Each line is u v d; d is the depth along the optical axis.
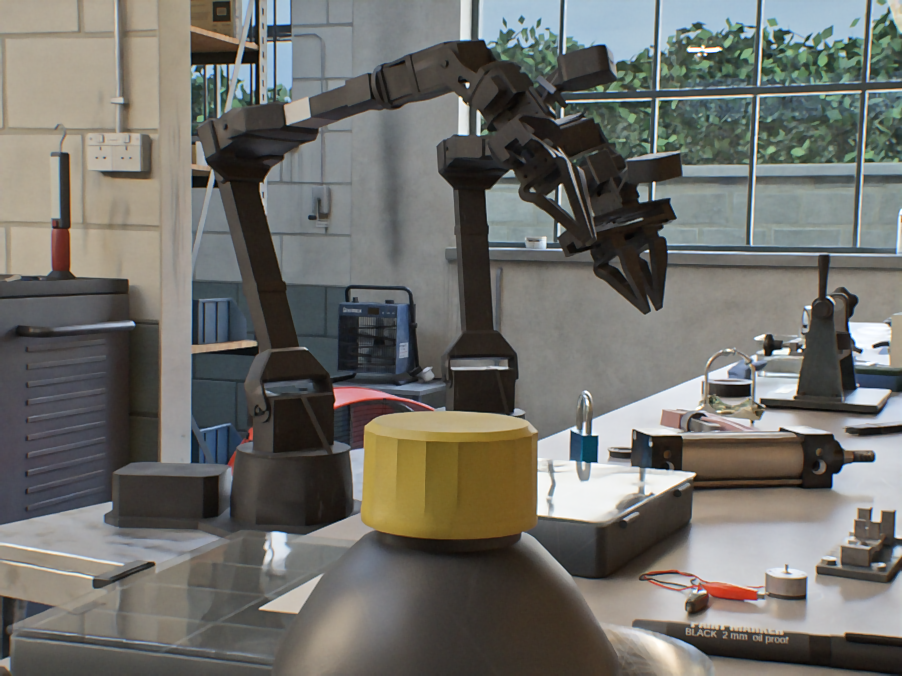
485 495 0.242
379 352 5.711
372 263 5.847
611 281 1.483
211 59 3.781
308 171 5.936
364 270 5.864
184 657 0.574
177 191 3.252
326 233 5.927
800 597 0.811
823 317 1.729
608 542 0.845
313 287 5.966
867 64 5.151
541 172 1.221
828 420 1.652
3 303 2.822
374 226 5.832
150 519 1.437
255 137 1.455
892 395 1.951
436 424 0.252
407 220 5.771
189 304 3.320
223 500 1.476
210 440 3.655
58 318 2.981
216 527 1.402
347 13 5.815
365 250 5.856
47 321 2.948
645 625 0.701
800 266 5.136
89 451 3.102
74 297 3.027
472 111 5.754
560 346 5.546
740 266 5.249
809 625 0.757
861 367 2.031
